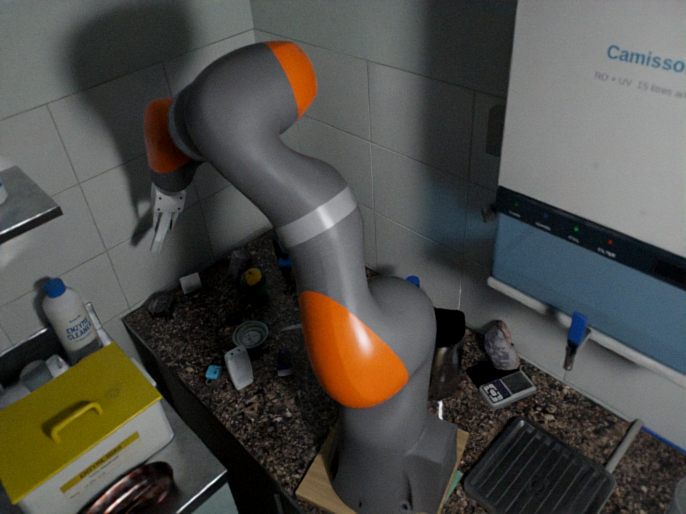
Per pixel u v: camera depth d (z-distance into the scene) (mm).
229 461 1610
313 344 854
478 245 1293
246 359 1312
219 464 1198
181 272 1698
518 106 788
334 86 1409
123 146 1411
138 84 1377
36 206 1101
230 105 762
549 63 725
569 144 757
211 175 1639
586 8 660
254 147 779
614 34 651
